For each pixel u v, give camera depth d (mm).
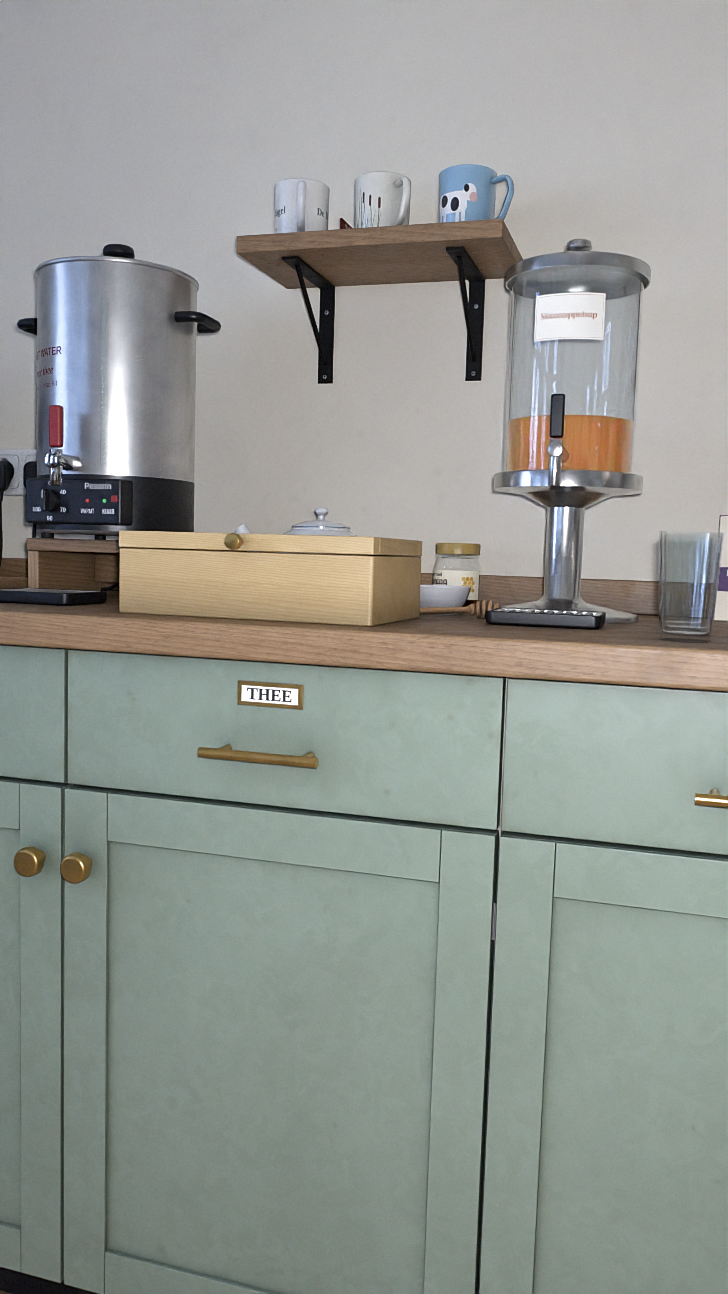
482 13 1510
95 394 1369
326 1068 1085
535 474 1253
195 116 1655
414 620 1202
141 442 1390
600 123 1474
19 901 1182
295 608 1102
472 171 1394
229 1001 1112
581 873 982
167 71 1662
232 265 1657
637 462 1499
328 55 1582
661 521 1496
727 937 953
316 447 1641
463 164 1395
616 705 965
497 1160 1031
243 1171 1125
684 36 1432
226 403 1680
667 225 1459
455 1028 1032
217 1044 1121
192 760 1101
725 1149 969
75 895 1152
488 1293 1046
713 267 1446
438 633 1012
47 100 1730
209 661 1085
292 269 1513
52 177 1739
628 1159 998
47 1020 1177
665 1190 989
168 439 1417
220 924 1108
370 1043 1067
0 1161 1221
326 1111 1089
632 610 1499
